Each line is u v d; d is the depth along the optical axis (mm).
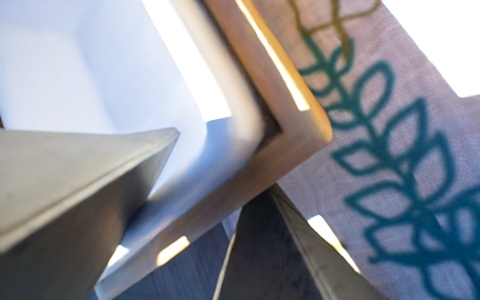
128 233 69
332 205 93
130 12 107
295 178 100
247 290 58
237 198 66
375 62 83
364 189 88
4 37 120
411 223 81
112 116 118
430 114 77
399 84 80
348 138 89
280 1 99
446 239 77
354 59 86
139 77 104
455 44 73
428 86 77
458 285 76
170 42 56
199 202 73
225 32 65
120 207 51
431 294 79
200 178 55
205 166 54
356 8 85
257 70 61
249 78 63
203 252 127
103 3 117
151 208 63
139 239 68
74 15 124
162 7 57
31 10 120
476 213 73
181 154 97
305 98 56
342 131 90
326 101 92
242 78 63
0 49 118
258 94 62
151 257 85
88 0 120
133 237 68
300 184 99
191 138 94
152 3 58
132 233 68
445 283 77
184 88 90
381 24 82
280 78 58
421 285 80
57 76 120
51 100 116
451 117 74
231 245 80
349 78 88
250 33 62
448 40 74
